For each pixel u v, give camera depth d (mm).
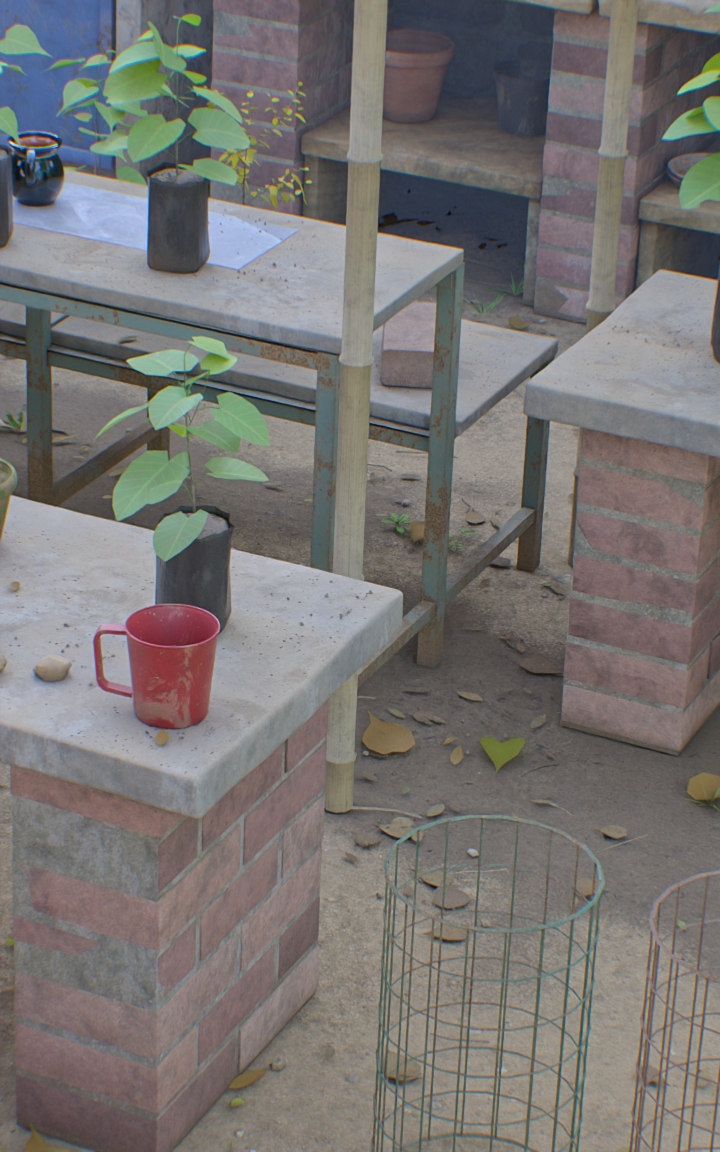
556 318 6738
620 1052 4265
